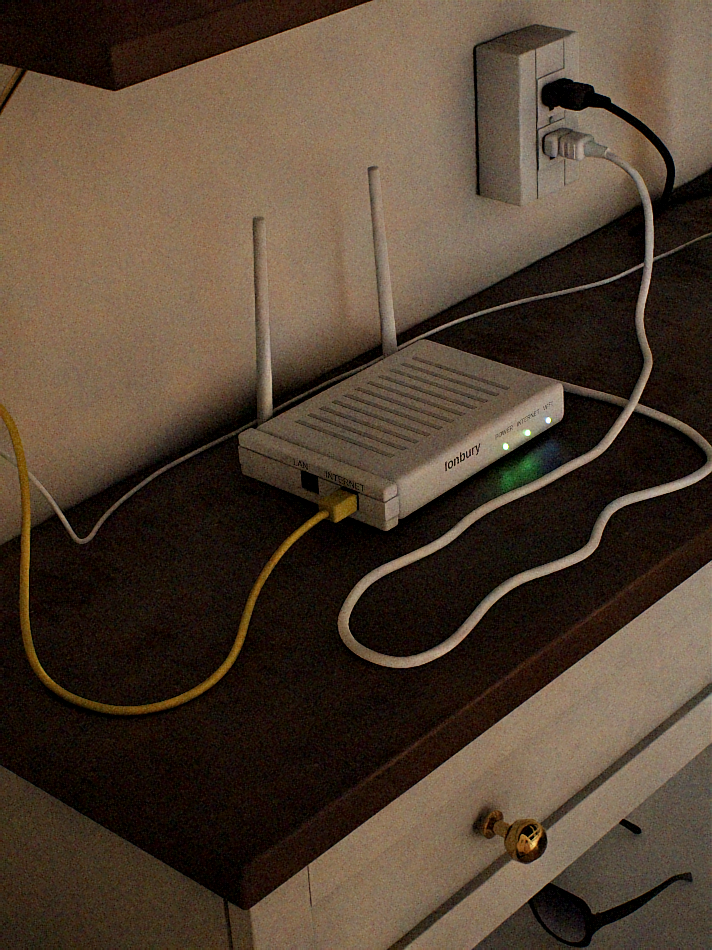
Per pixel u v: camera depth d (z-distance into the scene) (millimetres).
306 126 1354
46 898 1146
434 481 1249
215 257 1324
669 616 1243
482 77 1470
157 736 1056
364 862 1062
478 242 1542
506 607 1149
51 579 1206
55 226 1209
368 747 1037
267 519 1256
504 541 1216
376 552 1213
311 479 1269
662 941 1602
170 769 1029
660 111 1684
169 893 1043
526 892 1208
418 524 1240
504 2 1478
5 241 1183
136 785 1019
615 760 1262
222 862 963
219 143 1295
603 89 1610
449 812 1127
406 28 1402
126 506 1282
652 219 1457
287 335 1403
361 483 1224
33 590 1196
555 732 1193
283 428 1293
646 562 1184
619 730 1254
